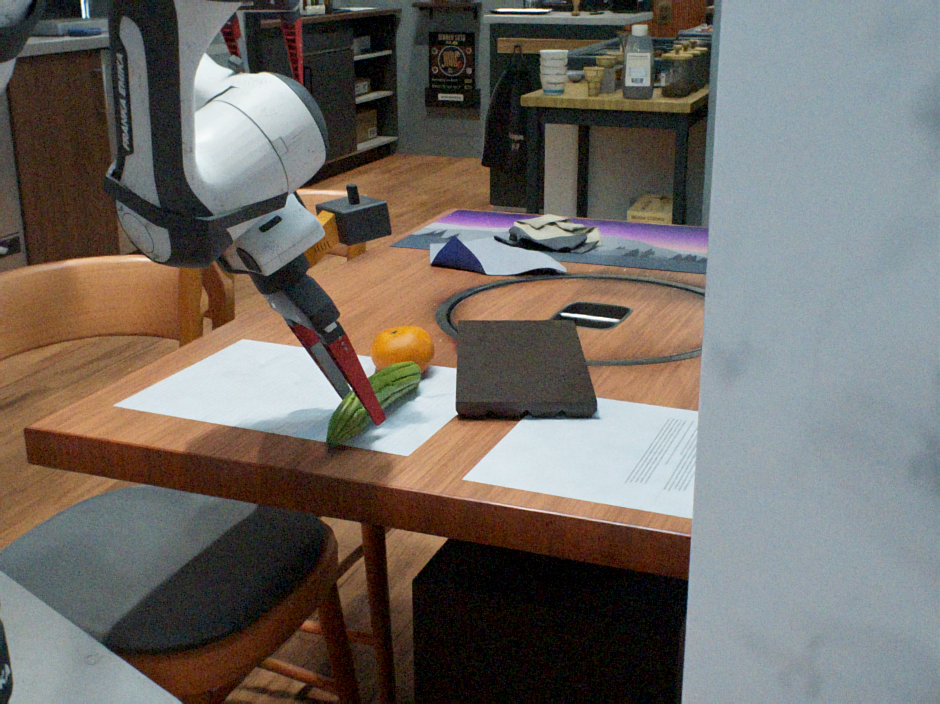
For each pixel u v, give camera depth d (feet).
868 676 0.684
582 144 12.575
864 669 0.684
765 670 0.707
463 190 20.536
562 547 3.251
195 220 2.893
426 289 5.379
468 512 3.327
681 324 4.870
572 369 4.152
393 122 24.031
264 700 6.558
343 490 3.458
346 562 6.807
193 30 2.579
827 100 0.602
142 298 5.450
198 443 3.702
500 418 3.890
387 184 21.096
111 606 4.587
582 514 3.224
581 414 3.873
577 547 3.234
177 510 5.364
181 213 2.880
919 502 0.645
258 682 6.720
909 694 0.679
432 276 5.594
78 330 5.358
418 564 8.007
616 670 4.689
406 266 5.774
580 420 3.867
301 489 3.511
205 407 3.989
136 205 2.899
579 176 12.688
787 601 0.689
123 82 2.695
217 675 4.474
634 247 6.106
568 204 13.047
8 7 1.755
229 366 4.384
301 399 4.057
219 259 3.424
